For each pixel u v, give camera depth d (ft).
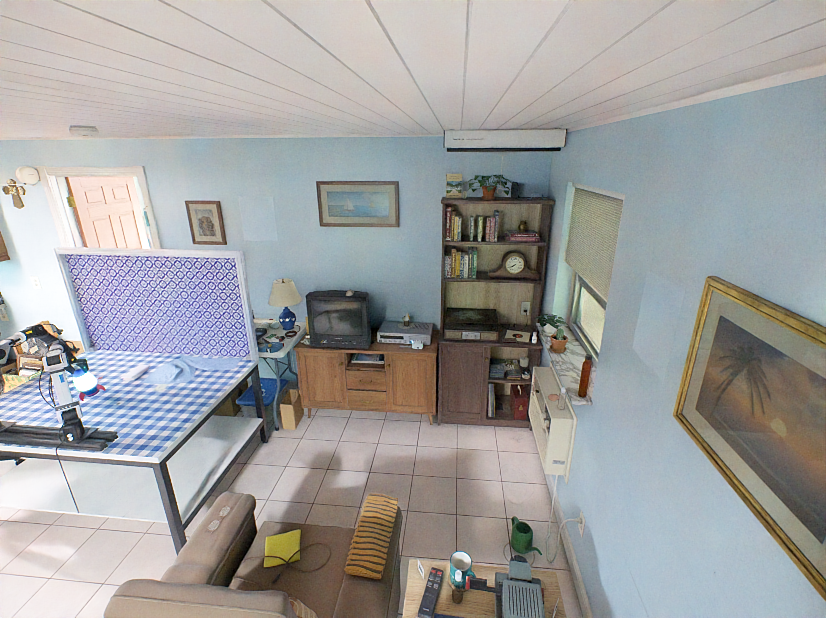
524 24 1.741
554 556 7.166
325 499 8.818
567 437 7.523
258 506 8.648
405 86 3.261
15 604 6.769
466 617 4.642
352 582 4.991
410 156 10.220
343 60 2.371
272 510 8.548
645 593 4.616
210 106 4.488
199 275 9.327
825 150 2.512
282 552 5.913
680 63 2.493
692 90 3.526
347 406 11.151
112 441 6.986
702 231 3.745
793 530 2.603
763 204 3.008
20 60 2.341
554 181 9.562
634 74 2.823
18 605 6.753
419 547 7.725
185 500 7.837
